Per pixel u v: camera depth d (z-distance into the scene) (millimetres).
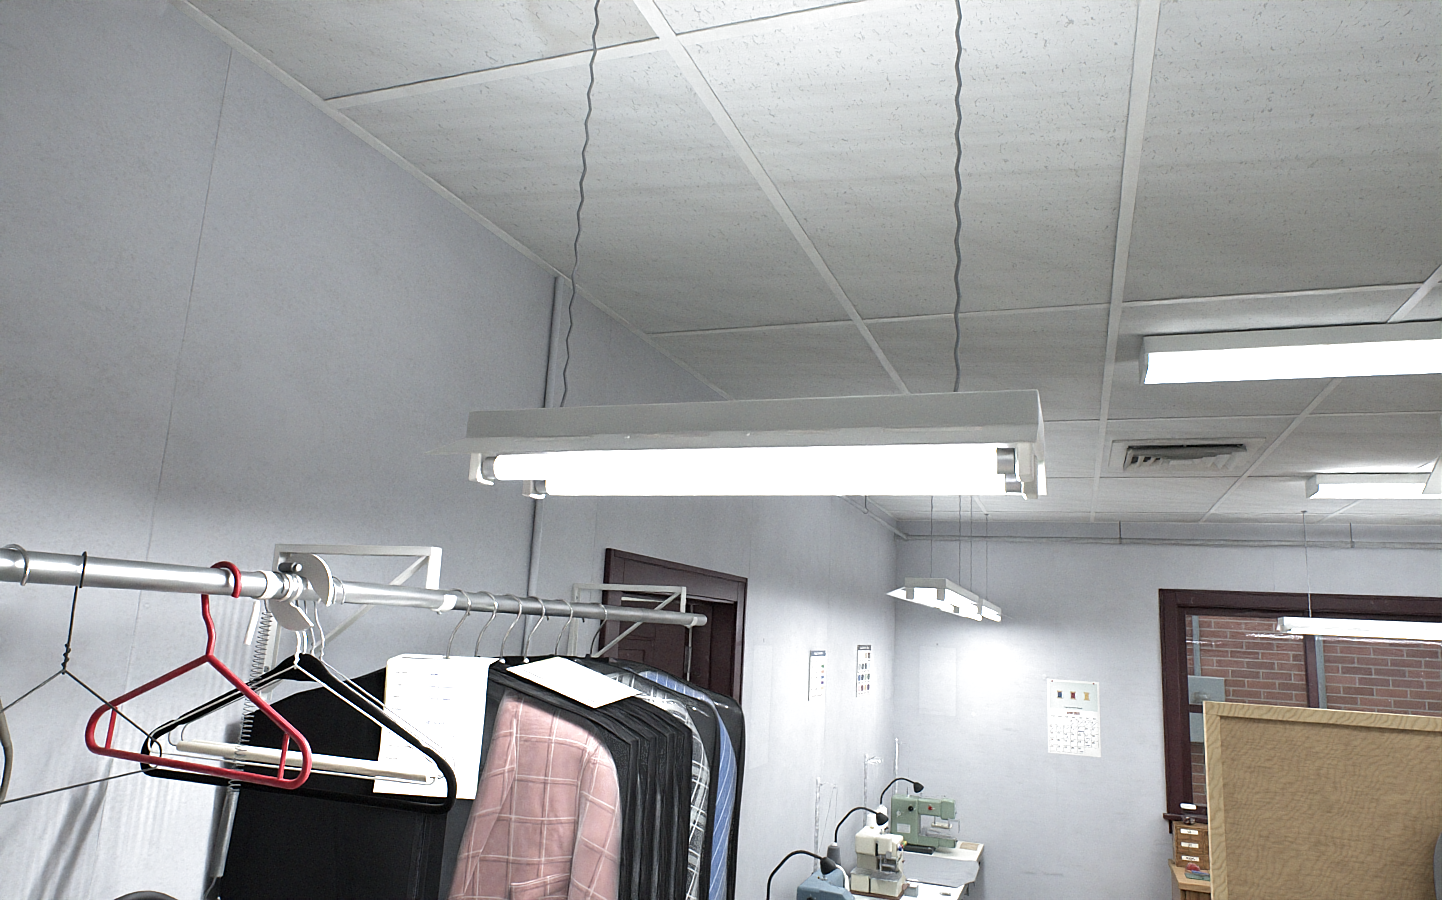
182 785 1278
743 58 1344
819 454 913
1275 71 1306
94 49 1180
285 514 1452
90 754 1160
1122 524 5911
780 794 3816
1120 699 5725
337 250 1564
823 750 4469
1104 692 5763
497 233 1989
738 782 1632
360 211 1617
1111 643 5802
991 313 2311
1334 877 3144
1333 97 1359
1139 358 2571
